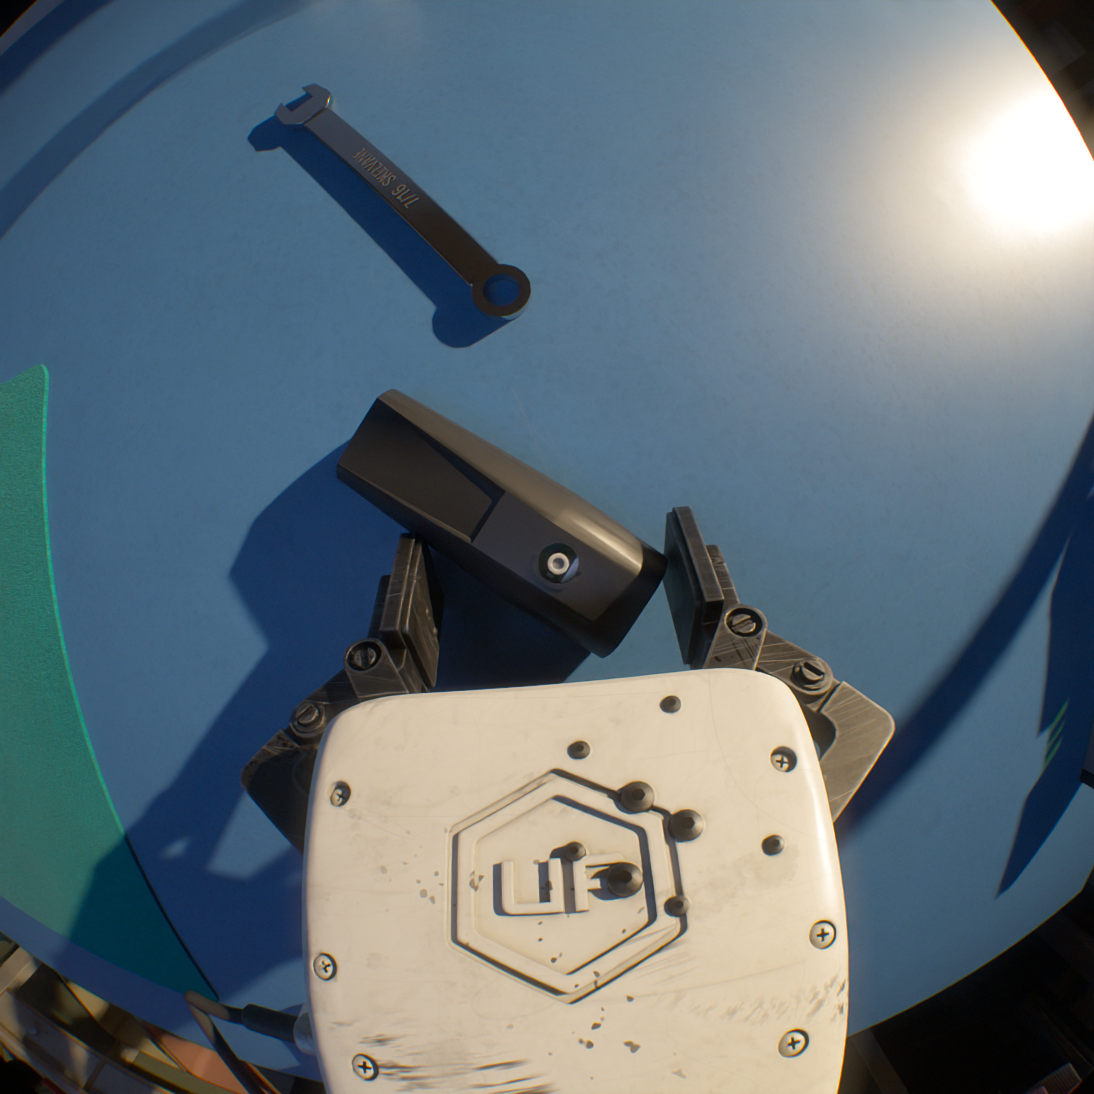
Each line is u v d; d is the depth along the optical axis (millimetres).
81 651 182
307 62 159
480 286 170
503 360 179
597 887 72
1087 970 600
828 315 180
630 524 185
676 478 184
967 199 176
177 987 201
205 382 174
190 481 178
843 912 65
